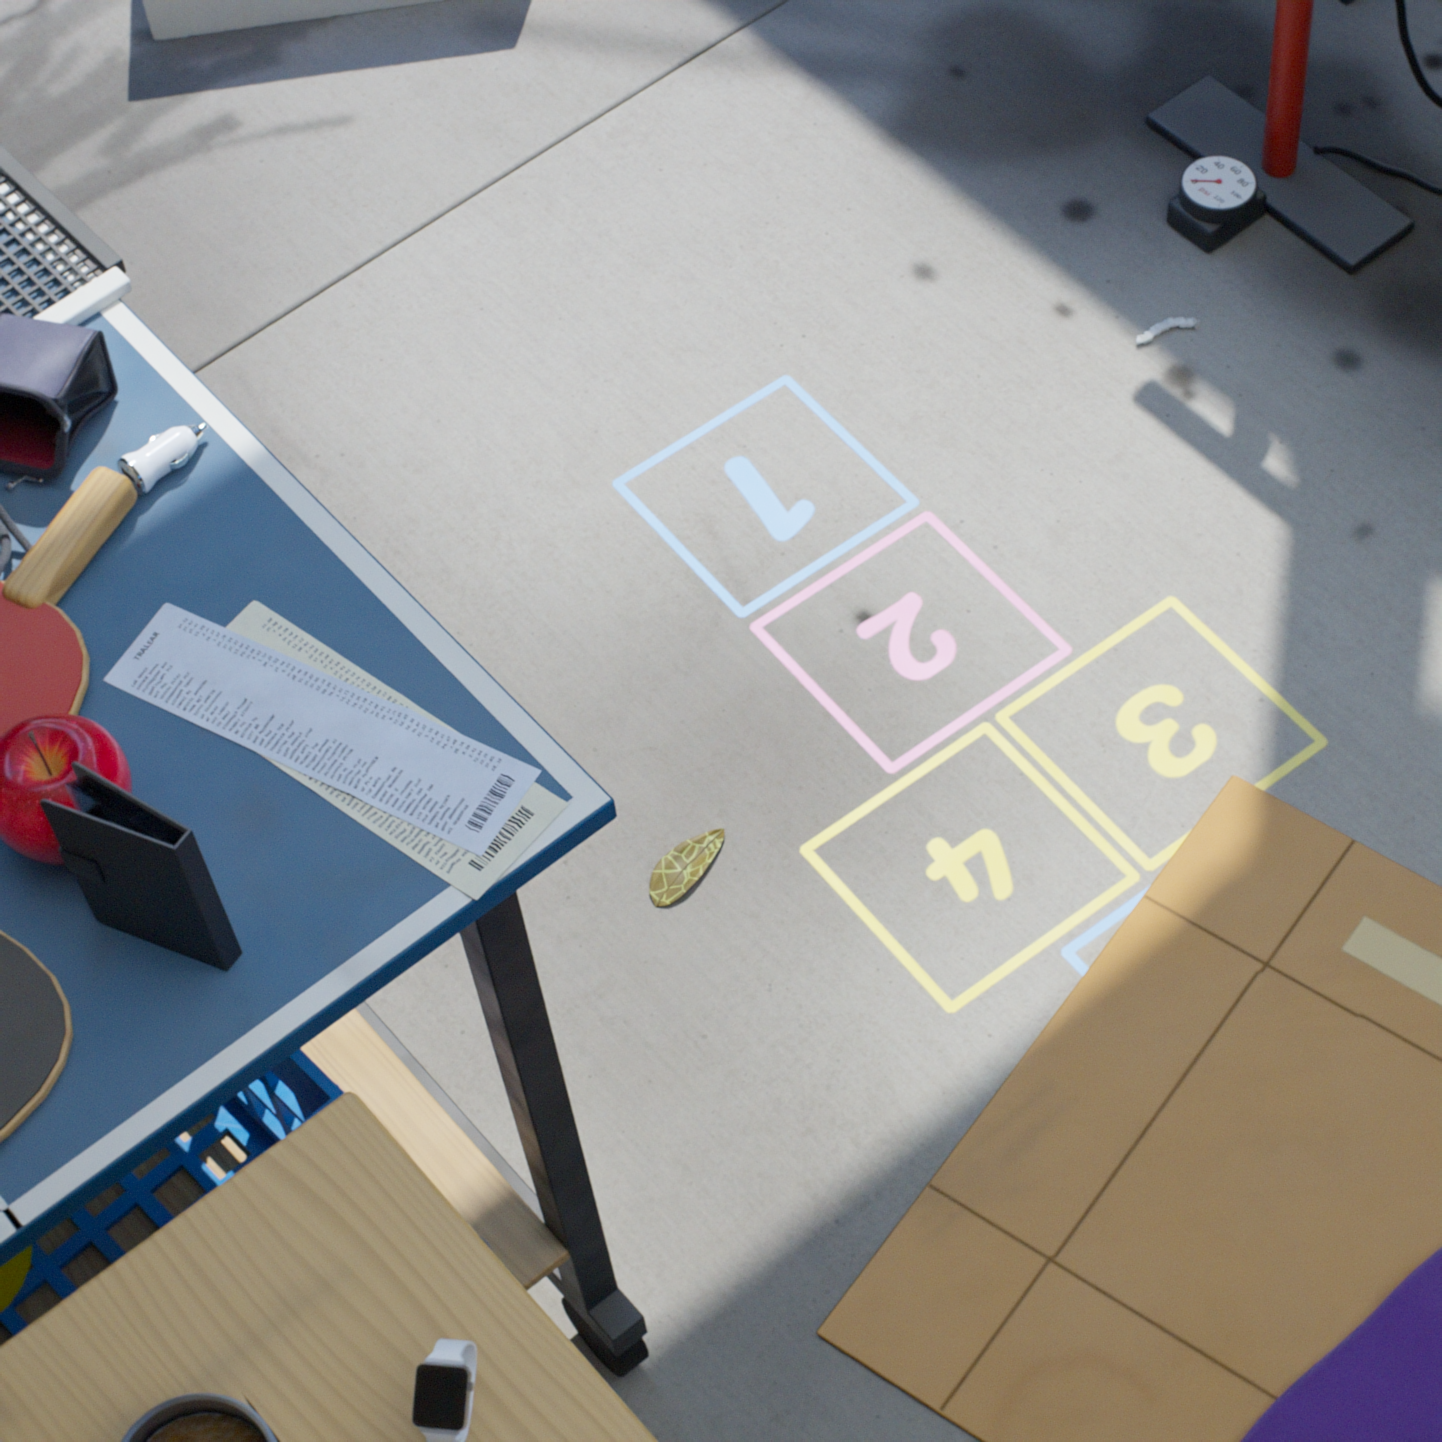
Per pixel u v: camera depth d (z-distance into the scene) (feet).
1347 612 8.327
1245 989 7.654
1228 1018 7.611
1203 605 8.375
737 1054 7.675
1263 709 8.162
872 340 9.021
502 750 5.229
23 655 5.361
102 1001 4.996
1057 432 8.767
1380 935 7.715
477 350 9.113
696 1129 7.561
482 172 9.548
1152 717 8.173
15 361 5.578
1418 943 7.694
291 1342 4.127
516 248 9.345
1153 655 8.290
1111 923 7.813
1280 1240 7.253
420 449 8.904
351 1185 4.259
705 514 8.685
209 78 9.900
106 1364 4.126
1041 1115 7.494
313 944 5.031
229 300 9.310
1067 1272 7.248
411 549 8.690
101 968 5.033
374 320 9.215
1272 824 7.930
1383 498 8.546
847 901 7.909
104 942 5.062
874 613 8.440
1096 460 8.698
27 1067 4.893
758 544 8.609
